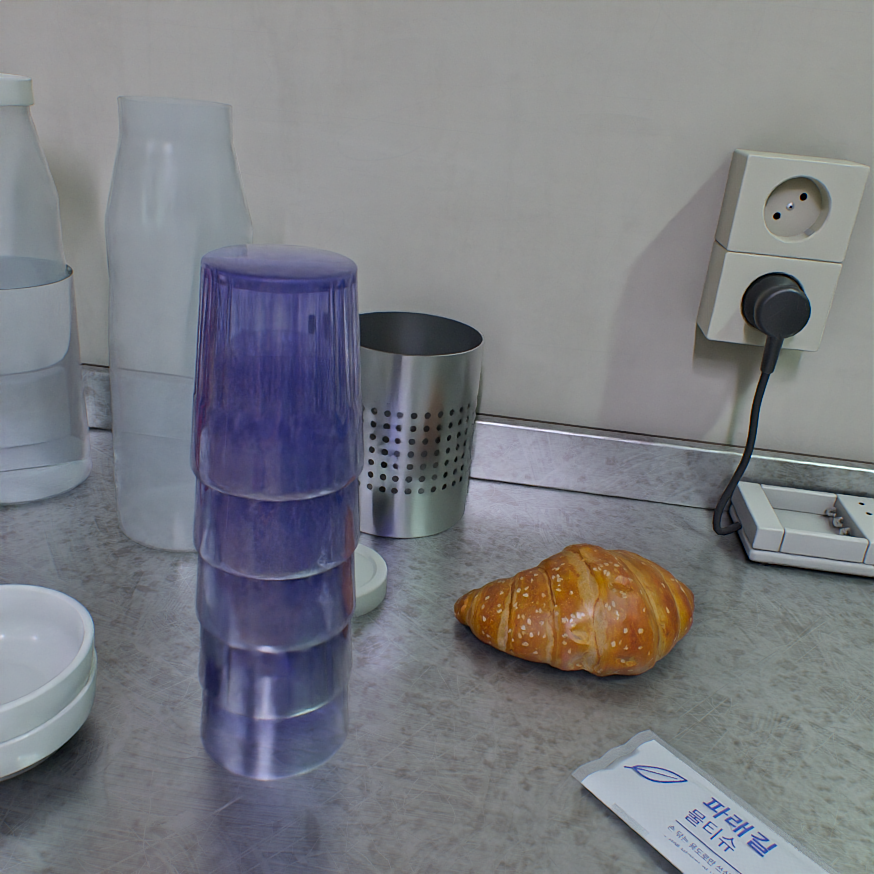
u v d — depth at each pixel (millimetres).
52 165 609
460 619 471
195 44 565
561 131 559
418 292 614
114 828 335
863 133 538
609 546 575
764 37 523
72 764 363
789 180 530
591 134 558
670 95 543
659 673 455
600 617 432
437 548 553
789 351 599
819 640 496
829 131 540
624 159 561
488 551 555
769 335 527
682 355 610
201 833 337
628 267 589
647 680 448
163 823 340
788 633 500
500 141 566
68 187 614
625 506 632
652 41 532
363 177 586
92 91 585
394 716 407
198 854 328
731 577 552
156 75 576
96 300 647
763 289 537
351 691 420
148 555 516
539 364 625
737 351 604
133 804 347
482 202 584
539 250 592
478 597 463
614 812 360
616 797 366
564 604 438
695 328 601
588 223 581
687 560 567
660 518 619
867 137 539
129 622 455
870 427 614
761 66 530
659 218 574
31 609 394
